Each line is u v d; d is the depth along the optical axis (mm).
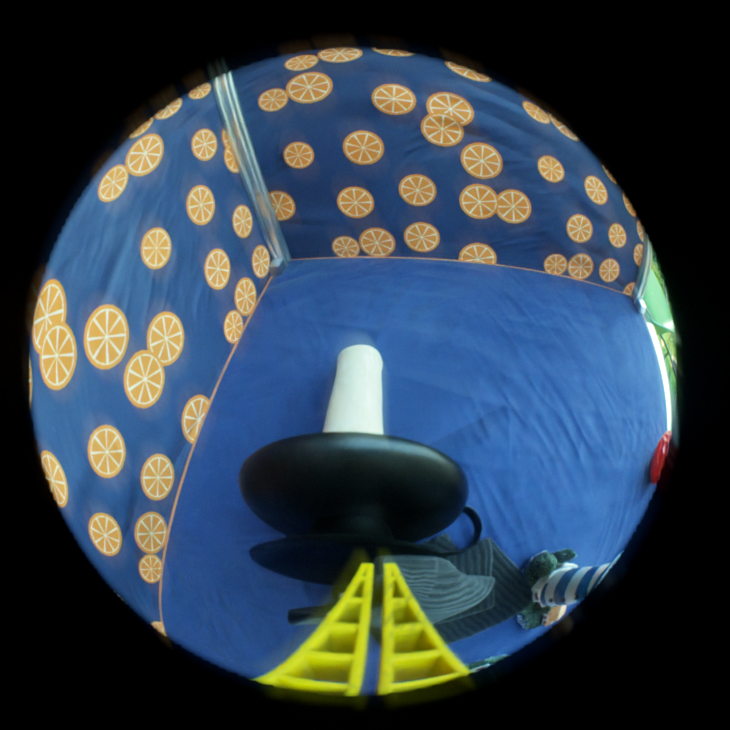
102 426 162
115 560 136
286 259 406
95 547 115
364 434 122
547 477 203
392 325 319
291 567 148
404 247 371
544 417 233
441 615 111
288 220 364
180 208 214
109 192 121
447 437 242
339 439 121
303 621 105
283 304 367
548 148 184
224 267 303
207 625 161
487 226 311
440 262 369
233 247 312
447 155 247
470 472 222
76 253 112
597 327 274
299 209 347
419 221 332
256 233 353
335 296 359
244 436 272
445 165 259
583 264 299
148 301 204
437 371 279
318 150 270
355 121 231
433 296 335
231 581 193
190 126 173
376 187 304
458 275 350
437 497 133
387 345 305
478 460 226
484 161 239
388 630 51
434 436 245
